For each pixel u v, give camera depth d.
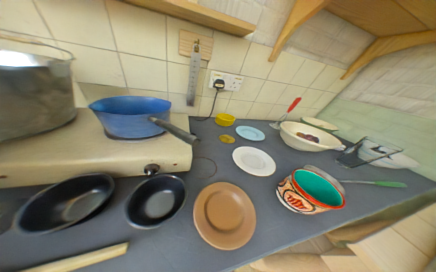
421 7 0.337
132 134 0.257
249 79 0.547
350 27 0.489
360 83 0.667
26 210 0.151
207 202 0.232
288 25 0.412
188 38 0.386
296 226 0.227
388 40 0.512
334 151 0.543
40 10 0.293
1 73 0.156
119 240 0.170
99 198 0.209
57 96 0.230
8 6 0.279
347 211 0.275
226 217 0.216
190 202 0.233
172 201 0.225
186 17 0.341
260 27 0.423
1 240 0.152
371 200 0.318
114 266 0.149
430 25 0.401
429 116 0.478
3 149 0.197
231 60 0.471
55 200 0.182
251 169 0.324
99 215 0.191
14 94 0.176
